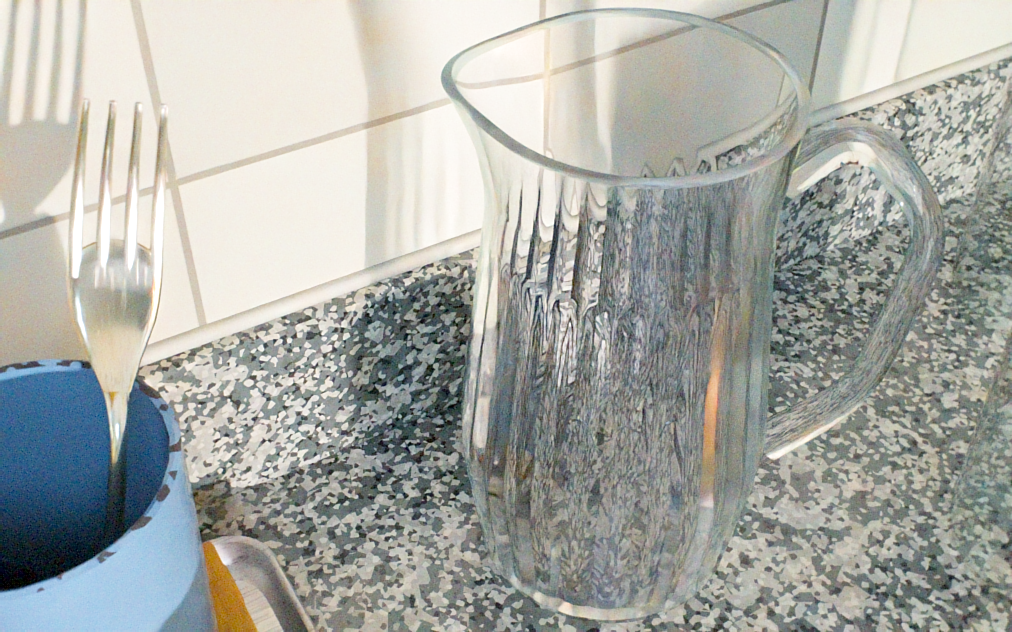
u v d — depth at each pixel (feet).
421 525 1.664
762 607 1.569
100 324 1.116
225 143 1.413
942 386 1.875
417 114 1.534
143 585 1.034
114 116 1.063
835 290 2.044
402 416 1.782
